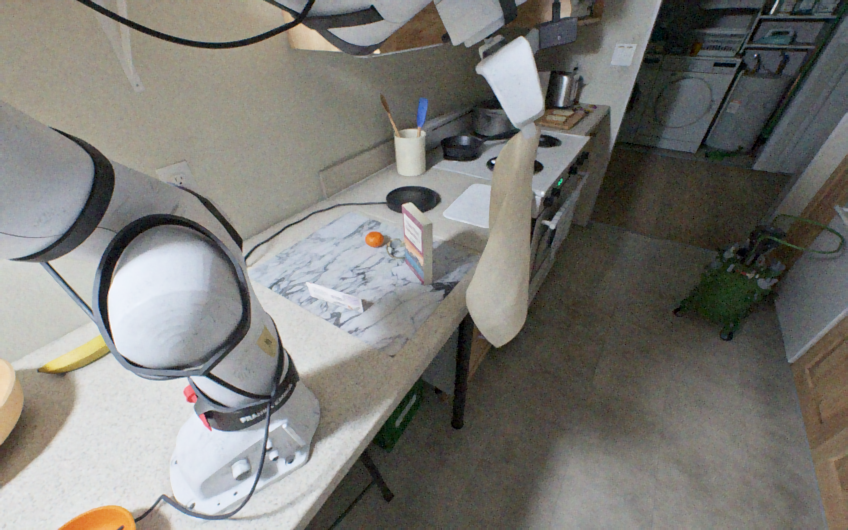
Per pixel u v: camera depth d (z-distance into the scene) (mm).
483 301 614
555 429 1462
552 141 1649
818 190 1913
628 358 1746
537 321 1957
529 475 1322
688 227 2737
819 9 3204
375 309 771
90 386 625
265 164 990
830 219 1699
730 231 2682
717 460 1355
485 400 1573
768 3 3599
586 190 2611
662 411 1519
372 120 1302
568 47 2194
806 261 1742
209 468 446
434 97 1599
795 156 3424
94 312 267
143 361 265
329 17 347
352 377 632
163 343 258
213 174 877
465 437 1441
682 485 1287
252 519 459
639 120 4119
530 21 1605
